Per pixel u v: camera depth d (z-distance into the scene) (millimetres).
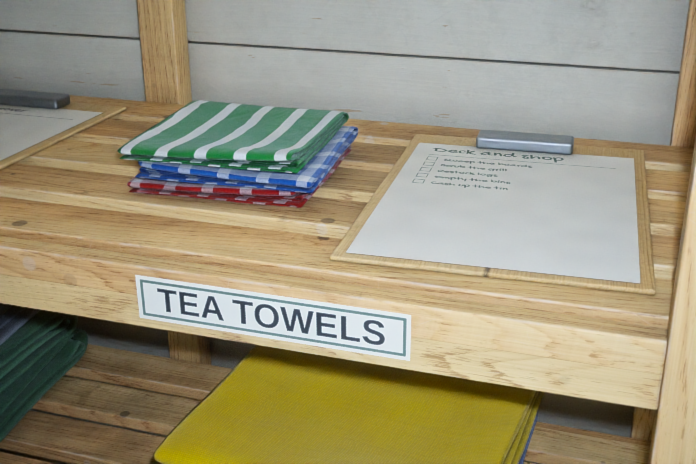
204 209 738
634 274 612
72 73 1116
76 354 1164
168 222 713
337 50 1002
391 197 749
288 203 740
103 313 667
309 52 1011
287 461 782
